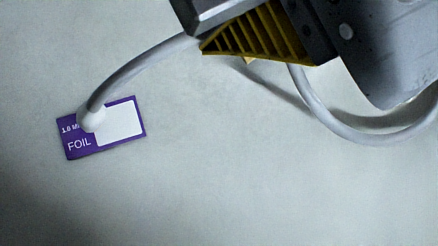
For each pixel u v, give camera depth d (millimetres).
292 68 488
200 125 570
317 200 565
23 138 570
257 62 575
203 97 572
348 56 331
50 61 575
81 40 577
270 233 563
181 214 564
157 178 567
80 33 577
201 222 563
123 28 577
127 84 573
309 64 356
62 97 572
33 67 575
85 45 576
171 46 415
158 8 579
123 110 570
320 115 520
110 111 569
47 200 565
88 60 575
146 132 570
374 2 310
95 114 459
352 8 320
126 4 579
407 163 567
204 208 564
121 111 569
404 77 320
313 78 574
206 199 565
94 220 564
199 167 567
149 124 570
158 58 416
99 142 567
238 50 402
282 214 564
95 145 567
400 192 565
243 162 568
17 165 568
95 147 567
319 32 344
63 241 562
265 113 571
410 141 569
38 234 563
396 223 563
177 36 416
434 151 568
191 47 576
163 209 564
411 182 566
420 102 572
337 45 334
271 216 564
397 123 570
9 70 574
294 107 571
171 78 574
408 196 565
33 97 572
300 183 566
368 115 571
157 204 565
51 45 576
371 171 567
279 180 566
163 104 572
